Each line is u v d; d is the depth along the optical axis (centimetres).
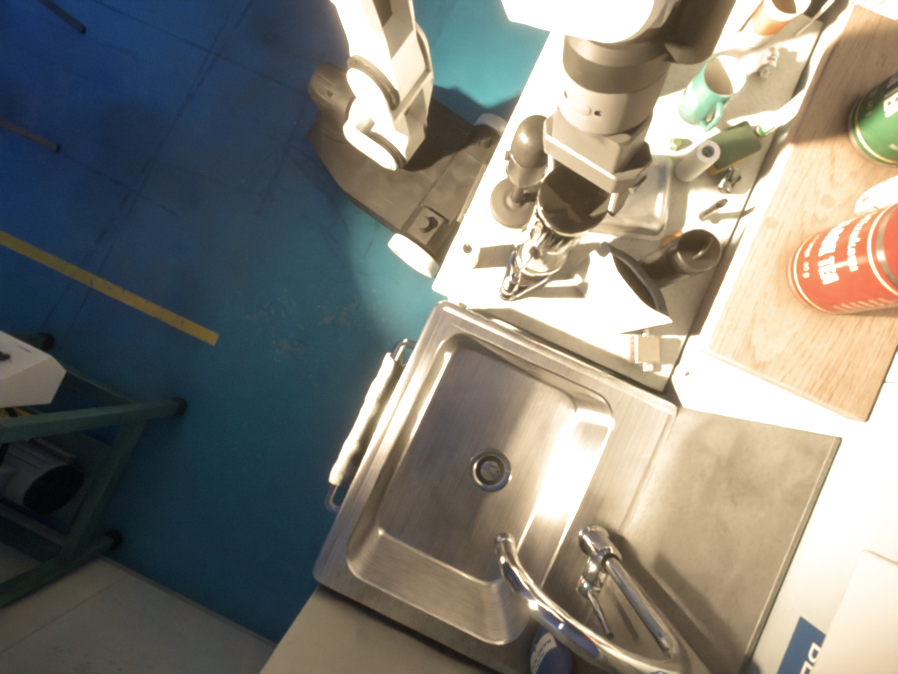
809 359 39.6
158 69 165.2
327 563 70.5
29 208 163.3
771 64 79.1
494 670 71.5
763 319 39.9
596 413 77.2
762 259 40.2
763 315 39.9
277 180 161.6
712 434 59.2
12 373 101.1
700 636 45.9
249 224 160.9
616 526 69.8
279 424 156.3
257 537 154.2
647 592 57.6
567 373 71.3
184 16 166.2
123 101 164.8
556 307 80.3
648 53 29.4
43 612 125.5
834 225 40.2
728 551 47.3
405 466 86.2
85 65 166.0
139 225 161.8
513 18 29.7
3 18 167.9
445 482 85.8
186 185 162.3
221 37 165.3
